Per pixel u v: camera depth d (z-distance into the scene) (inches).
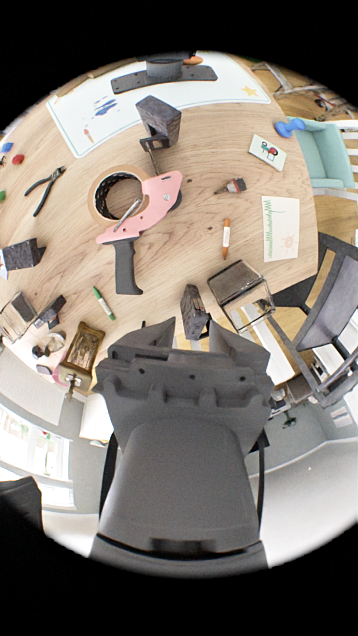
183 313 12.02
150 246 10.34
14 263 6.03
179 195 6.72
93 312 12.82
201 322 9.68
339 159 6.58
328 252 43.66
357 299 24.29
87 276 10.64
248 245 11.32
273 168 7.15
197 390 2.26
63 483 24.37
